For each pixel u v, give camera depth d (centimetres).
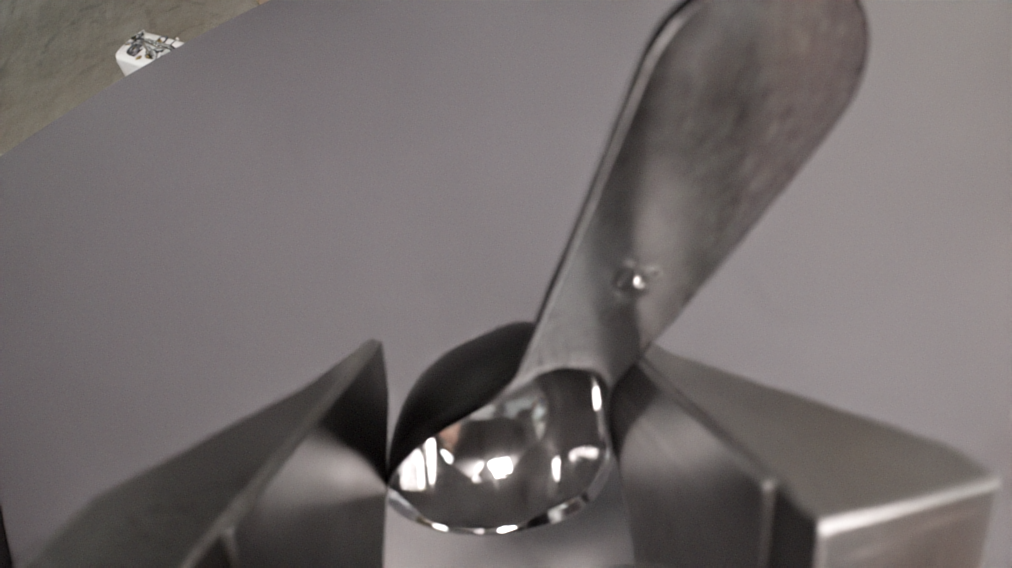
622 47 35.9
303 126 34.1
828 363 25.5
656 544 9.0
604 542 22.6
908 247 28.1
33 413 26.3
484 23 37.6
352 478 9.1
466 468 13.8
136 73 38.4
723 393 7.6
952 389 24.4
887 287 27.1
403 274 28.9
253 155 33.3
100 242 31.2
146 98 36.9
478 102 34.1
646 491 9.4
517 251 29.1
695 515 7.2
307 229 30.5
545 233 29.5
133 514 5.4
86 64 186.1
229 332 27.9
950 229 28.5
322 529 7.6
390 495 11.5
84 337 28.2
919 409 24.1
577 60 35.4
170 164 33.6
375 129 33.6
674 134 6.1
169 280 29.6
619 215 6.9
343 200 31.2
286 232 30.5
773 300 27.1
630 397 9.9
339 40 37.8
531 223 29.9
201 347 27.6
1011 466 22.4
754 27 5.2
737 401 7.3
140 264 30.2
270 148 33.5
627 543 22.6
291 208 31.2
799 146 6.3
